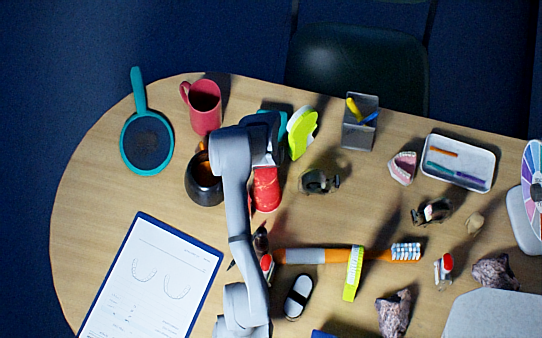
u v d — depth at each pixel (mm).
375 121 2029
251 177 2076
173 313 1934
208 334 1921
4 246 2806
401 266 1993
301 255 1976
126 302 1942
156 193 2055
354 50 2534
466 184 2076
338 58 2522
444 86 3075
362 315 1945
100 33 3137
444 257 1891
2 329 2698
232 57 3108
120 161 2087
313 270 1985
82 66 3080
